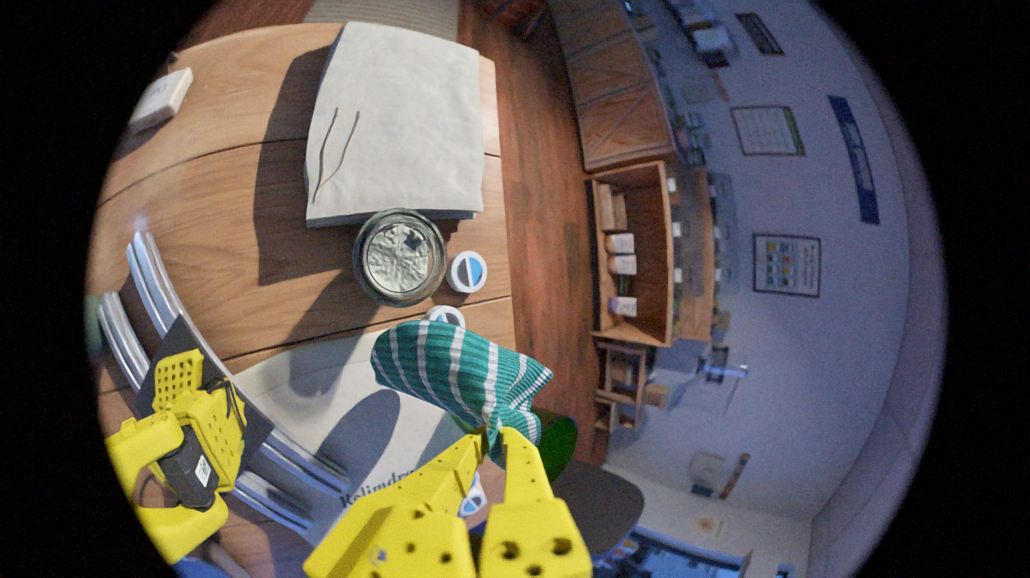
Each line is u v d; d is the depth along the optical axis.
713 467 1.640
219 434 0.056
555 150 1.549
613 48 1.165
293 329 0.176
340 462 0.204
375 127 0.170
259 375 0.148
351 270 0.213
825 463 0.681
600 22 1.096
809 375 0.991
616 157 1.540
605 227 1.798
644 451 2.314
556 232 1.617
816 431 0.859
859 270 0.550
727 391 1.607
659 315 2.021
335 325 0.206
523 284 1.454
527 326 1.509
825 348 0.873
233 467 0.056
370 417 0.233
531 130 1.377
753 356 1.413
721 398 1.652
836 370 0.770
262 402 0.148
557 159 1.570
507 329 0.362
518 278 1.423
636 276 2.126
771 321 1.270
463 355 0.114
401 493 0.059
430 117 0.205
